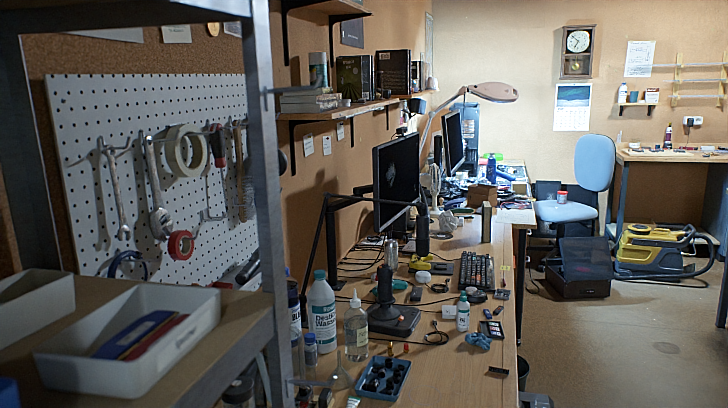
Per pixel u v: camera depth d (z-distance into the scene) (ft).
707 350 9.246
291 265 5.696
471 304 5.871
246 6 1.763
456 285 6.411
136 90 3.086
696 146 14.294
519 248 9.106
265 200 2.091
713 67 13.794
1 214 2.360
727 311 9.940
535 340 9.750
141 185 3.162
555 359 9.088
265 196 2.086
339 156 7.218
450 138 10.300
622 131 14.771
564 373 8.659
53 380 1.507
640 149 13.922
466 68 15.483
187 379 1.566
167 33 3.440
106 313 1.803
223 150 3.858
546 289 12.025
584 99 14.818
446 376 4.483
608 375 8.569
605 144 12.810
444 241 8.117
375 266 7.127
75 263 2.761
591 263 11.328
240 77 4.289
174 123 3.454
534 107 15.244
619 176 15.088
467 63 15.440
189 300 1.947
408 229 8.729
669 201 14.896
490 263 6.995
